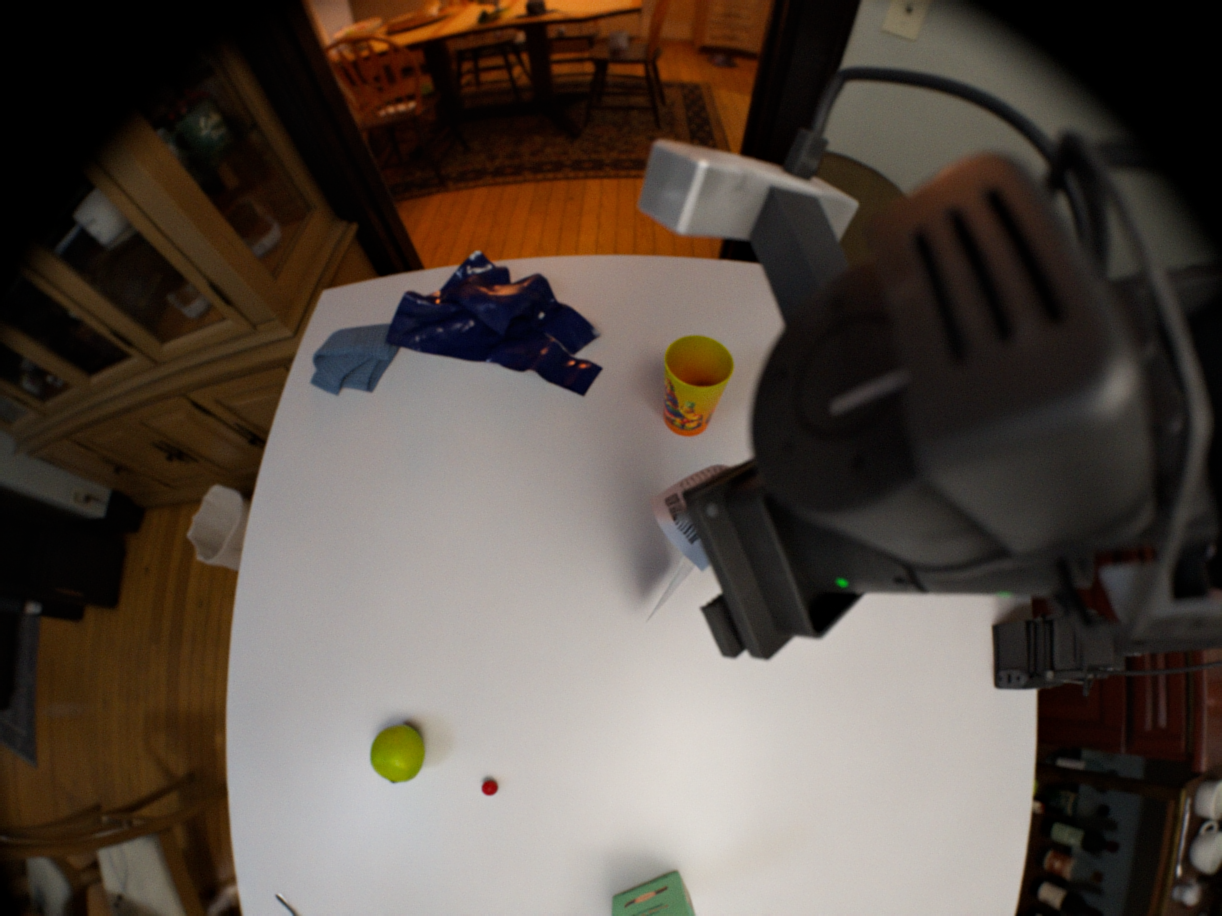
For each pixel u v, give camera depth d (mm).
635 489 569
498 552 556
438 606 544
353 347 576
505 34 1533
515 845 491
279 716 517
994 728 507
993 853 472
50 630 1297
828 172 629
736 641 180
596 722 518
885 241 55
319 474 580
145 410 752
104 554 1224
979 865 470
